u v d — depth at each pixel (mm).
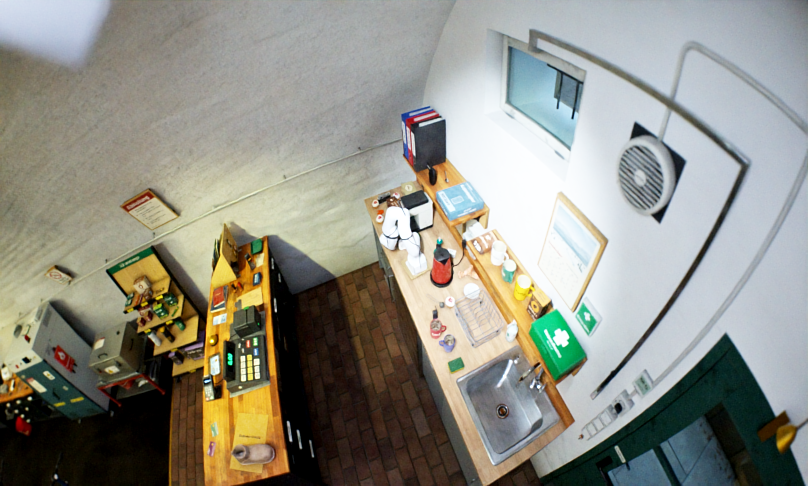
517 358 1708
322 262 3375
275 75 1534
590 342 1154
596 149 903
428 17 1546
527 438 1396
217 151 1903
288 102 1831
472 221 2136
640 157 698
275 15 1086
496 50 1380
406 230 1937
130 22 650
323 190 2786
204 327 2970
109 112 1016
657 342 763
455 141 2039
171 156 1692
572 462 1396
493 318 1933
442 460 2151
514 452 1363
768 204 307
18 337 1652
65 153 1009
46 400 1939
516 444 1390
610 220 919
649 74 595
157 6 670
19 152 683
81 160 1160
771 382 286
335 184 2789
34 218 1215
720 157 436
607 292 1002
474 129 1741
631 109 702
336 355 2920
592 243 1006
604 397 1088
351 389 2669
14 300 1675
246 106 1666
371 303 3274
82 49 113
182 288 2591
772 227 296
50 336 1876
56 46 98
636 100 672
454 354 1818
